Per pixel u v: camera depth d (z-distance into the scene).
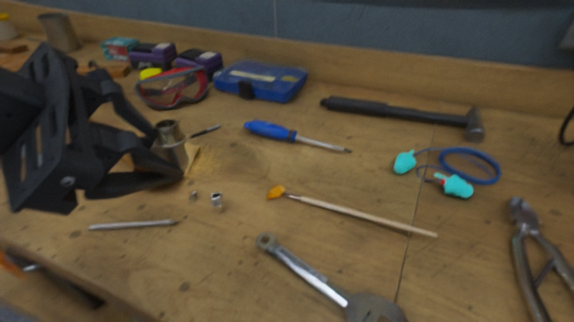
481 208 0.469
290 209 0.477
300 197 0.485
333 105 0.698
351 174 0.537
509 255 0.406
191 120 0.696
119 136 0.228
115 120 0.705
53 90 0.213
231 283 0.386
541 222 0.446
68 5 1.127
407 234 0.435
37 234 0.458
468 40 0.664
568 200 0.477
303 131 0.648
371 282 0.382
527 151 0.571
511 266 0.394
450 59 0.680
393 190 0.503
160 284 0.389
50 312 1.106
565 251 0.410
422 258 0.406
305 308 0.359
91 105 0.264
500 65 0.646
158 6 0.960
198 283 0.388
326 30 0.778
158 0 0.948
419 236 0.432
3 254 0.564
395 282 0.381
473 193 0.493
